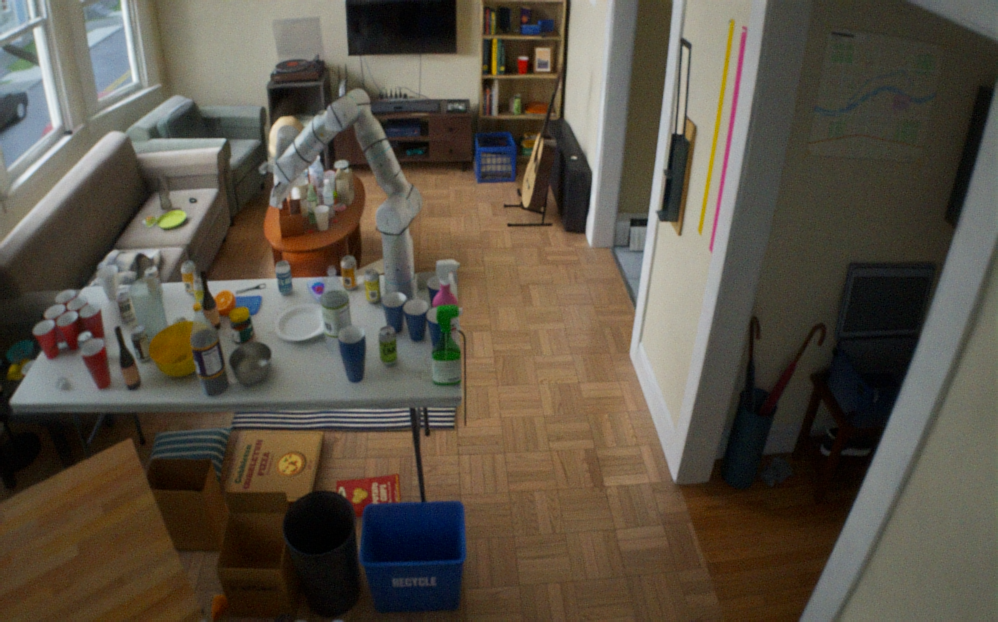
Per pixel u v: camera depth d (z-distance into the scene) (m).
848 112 2.306
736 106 2.287
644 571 2.640
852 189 2.476
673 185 2.830
